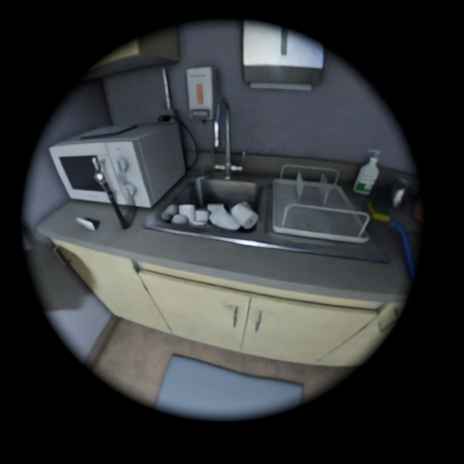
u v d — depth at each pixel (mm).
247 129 812
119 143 520
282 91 684
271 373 922
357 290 383
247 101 739
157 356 1002
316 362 831
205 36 611
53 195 679
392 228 531
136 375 903
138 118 890
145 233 562
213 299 611
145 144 571
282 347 766
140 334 1106
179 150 811
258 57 535
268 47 509
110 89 817
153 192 657
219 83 718
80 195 714
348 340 606
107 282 774
